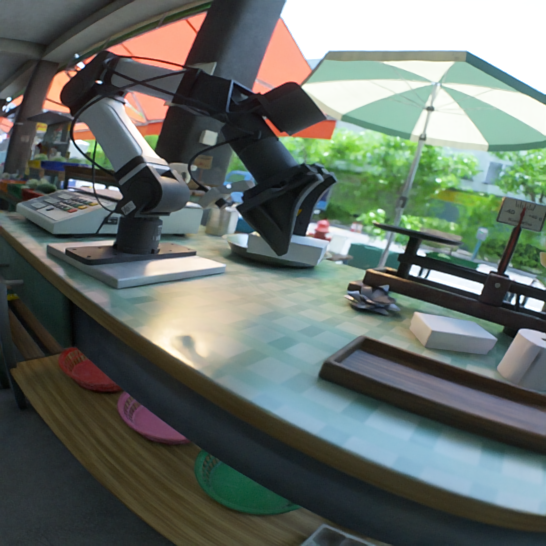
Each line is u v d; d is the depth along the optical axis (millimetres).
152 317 305
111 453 598
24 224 588
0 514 356
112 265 400
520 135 2327
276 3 1498
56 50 3133
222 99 345
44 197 679
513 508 115
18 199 1440
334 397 227
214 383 220
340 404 219
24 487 523
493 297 441
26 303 469
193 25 2424
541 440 167
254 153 372
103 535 465
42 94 3806
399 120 3008
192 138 1632
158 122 4944
